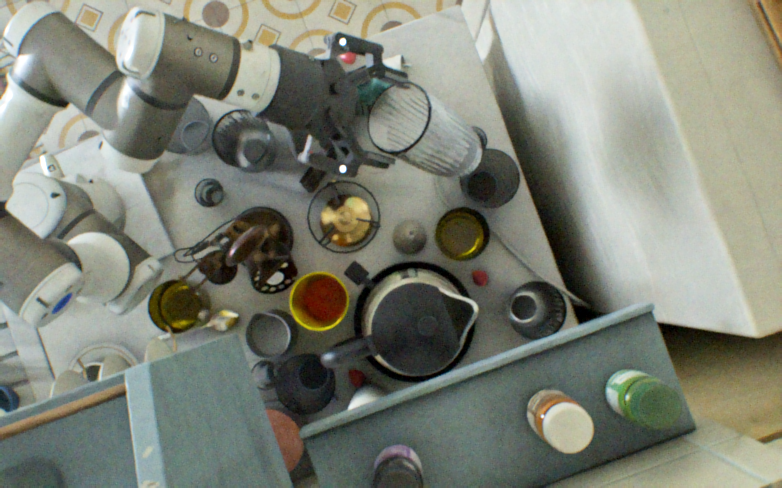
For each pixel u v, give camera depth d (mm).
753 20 772
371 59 917
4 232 891
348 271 1284
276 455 881
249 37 2203
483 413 821
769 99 770
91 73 827
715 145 768
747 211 767
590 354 823
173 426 586
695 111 769
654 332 823
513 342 1322
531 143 1394
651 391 719
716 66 771
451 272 1325
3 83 2198
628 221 1018
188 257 1326
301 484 1259
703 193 769
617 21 818
